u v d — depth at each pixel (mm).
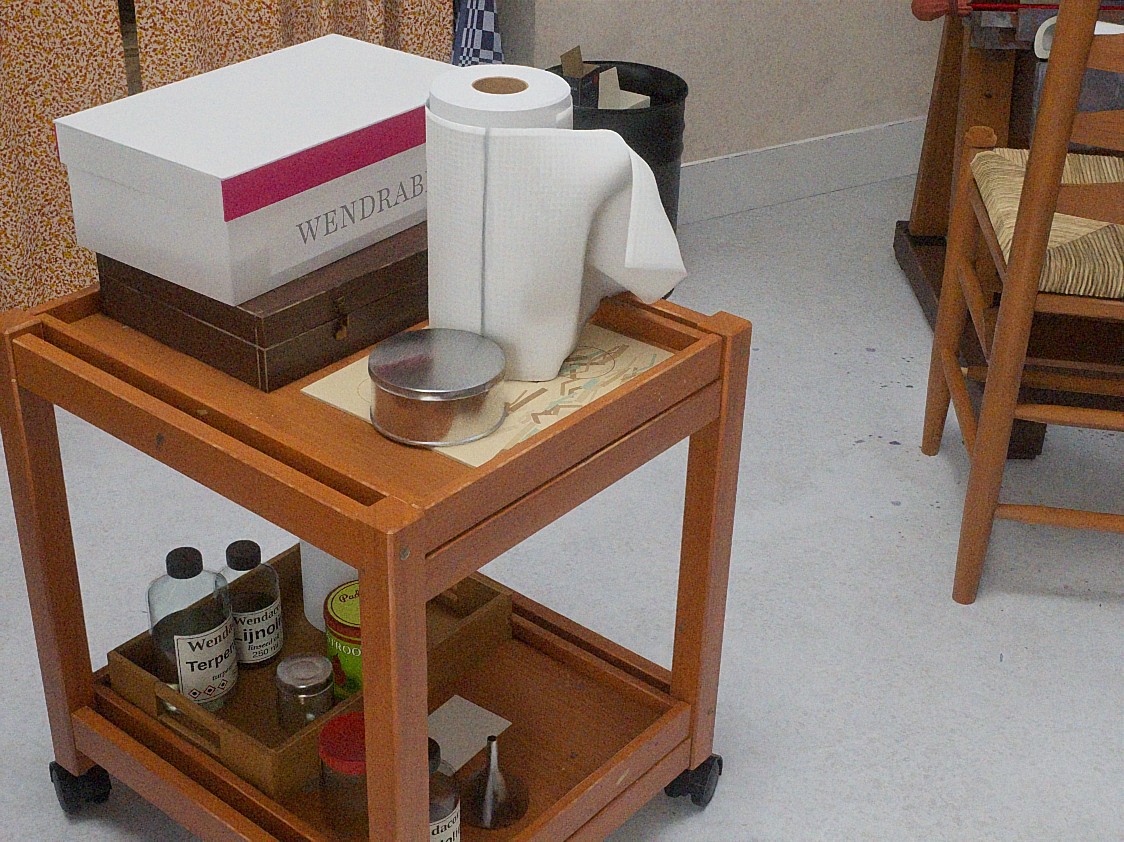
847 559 2062
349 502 1145
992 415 1850
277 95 1402
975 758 1741
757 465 2257
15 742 1724
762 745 1750
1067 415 1843
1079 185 1695
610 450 1292
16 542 2047
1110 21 2296
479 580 1678
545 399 1310
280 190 1287
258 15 2318
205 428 1229
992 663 1885
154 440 1260
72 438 2272
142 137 1304
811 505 2171
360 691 1519
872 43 3060
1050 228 1731
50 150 2321
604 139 1275
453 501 1154
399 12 2406
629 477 2220
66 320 1408
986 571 2047
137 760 1491
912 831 1643
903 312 2695
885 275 2822
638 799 1547
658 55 2814
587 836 1490
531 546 2069
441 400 1220
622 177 1285
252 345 1300
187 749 1500
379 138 1363
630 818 1649
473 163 1246
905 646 1908
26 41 2239
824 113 3075
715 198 3005
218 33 2341
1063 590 2015
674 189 2632
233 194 1247
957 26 2548
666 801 1671
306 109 1373
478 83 1283
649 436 1332
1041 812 1672
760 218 3031
